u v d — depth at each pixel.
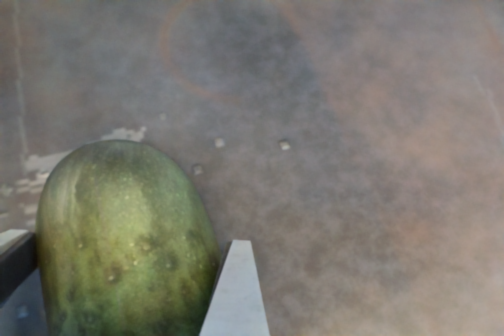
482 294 0.166
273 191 0.173
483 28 0.201
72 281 0.111
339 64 0.191
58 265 0.115
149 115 0.179
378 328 0.160
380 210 0.173
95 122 0.177
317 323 0.160
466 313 0.164
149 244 0.114
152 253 0.114
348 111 0.185
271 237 0.168
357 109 0.185
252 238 0.167
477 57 0.196
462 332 0.162
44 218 0.120
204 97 0.183
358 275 0.166
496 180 0.180
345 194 0.174
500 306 0.165
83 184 0.116
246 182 0.174
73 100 0.179
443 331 0.161
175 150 0.176
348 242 0.169
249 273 0.105
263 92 0.185
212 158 0.176
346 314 0.161
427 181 0.178
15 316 0.155
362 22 0.198
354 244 0.169
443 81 0.192
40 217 0.122
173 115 0.180
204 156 0.176
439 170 0.180
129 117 0.179
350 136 0.182
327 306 0.162
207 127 0.179
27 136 0.174
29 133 0.174
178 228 0.120
